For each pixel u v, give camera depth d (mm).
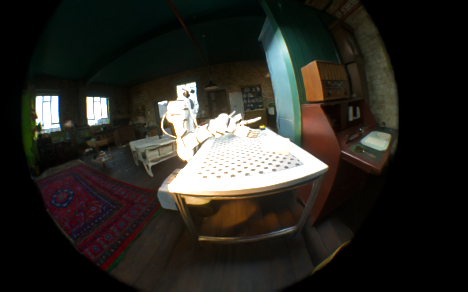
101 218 546
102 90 4723
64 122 2217
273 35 1035
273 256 284
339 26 440
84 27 975
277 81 1301
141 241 480
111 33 1784
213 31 2986
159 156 2018
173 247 497
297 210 663
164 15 1947
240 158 712
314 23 702
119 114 6045
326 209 367
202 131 799
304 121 805
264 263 246
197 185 476
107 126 4985
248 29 2907
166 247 484
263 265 229
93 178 1379
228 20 2120
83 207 526
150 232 630
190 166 693
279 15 792
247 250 428
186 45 3613
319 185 341
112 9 1082
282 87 1193
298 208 682
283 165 498
